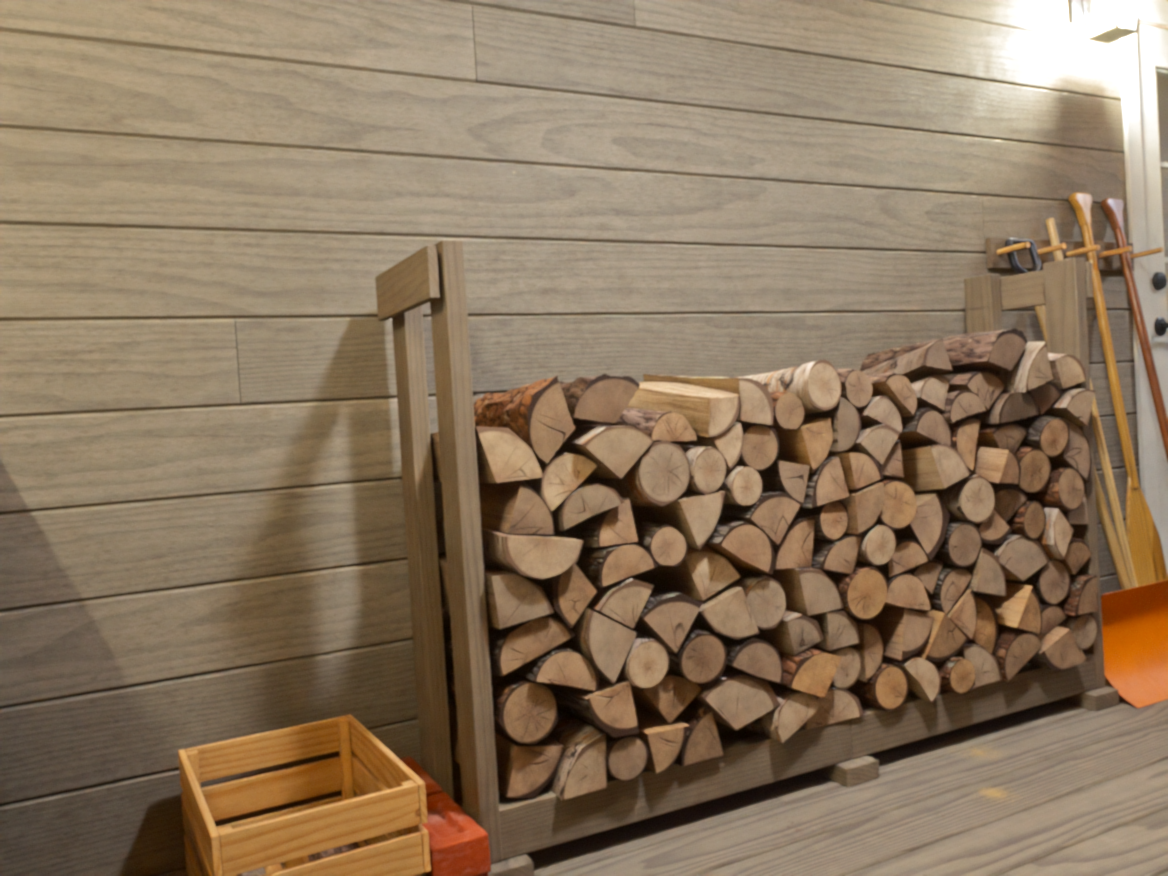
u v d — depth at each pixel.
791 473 1.934
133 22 1.762
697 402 1.844
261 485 1.859
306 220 1.901
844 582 1.987
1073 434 2.314
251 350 1.852
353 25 1.947
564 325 2.160
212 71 1.823
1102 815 1.771
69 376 1.710
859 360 2.560
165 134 1.785
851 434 2.006
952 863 1.626
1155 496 3.114
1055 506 2.289
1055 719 2.292
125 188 1.754
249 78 1.854
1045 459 2.256
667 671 1.839
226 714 1.826
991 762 2.053
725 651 1.815
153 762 1.768
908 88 2.649
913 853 1.670
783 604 1.904
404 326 1.835
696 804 1.931
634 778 1.736
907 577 2.069
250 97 1.855
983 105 2.784
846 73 2.546
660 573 1.940
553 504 1.690
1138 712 2.305
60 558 1.702
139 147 1.765
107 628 1.735
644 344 2.255
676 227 2.298
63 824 1.701
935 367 2.125
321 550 1.910
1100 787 1.893
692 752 1.809
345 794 1.851
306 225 1.901
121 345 1.749
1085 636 2.334
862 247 2.568
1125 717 2.276
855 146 2.559
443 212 2.031
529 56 2.125
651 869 1.670
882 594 2.005
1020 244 2.705
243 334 1.846
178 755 1.730
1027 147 2.869
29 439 1.681
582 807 1.720
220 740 1.821
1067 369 2.306
